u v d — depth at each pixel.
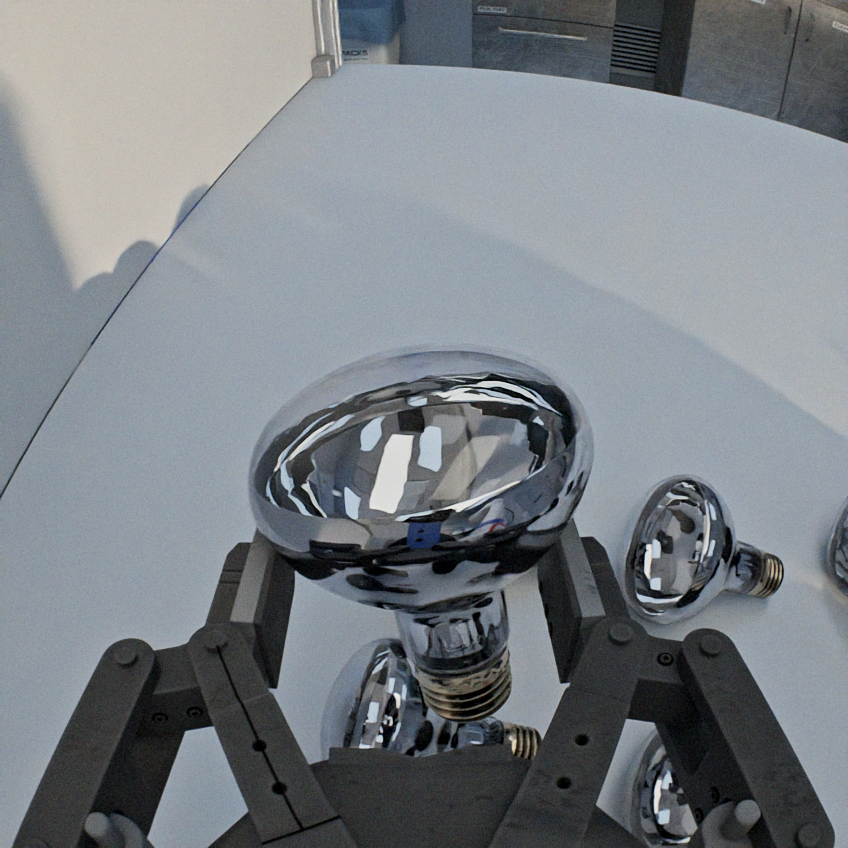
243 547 0.151
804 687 0.294
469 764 0.095
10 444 0.399
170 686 0.112
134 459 0.410
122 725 0.097
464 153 0.652
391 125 0.704
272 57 0.695
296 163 0.653
